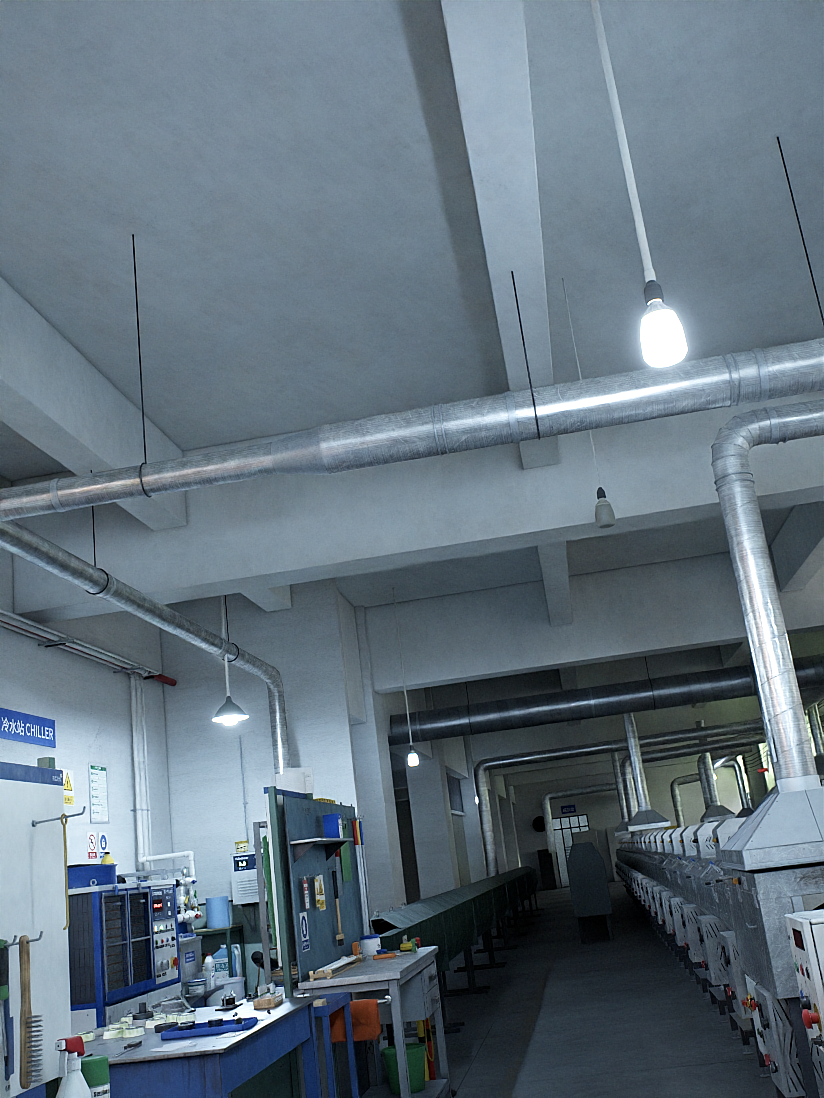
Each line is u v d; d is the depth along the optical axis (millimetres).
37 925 2228
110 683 8985
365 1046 6309
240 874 9228
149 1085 3253
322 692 9903
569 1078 6411
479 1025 8864
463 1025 8941
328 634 10034
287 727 9870
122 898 6711
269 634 10122
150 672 9500
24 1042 2033
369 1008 4812
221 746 9919
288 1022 3995
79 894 6392
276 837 5104
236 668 10086
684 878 7643
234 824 9718
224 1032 3537
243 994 8736
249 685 10025
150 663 9930
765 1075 5827
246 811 9731
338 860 5895
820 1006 2333
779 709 4253
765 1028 4141
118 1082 3269
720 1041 6955
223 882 9601
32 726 7551
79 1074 2139
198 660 10163
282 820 5332
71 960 6300
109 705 8896
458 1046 7989
